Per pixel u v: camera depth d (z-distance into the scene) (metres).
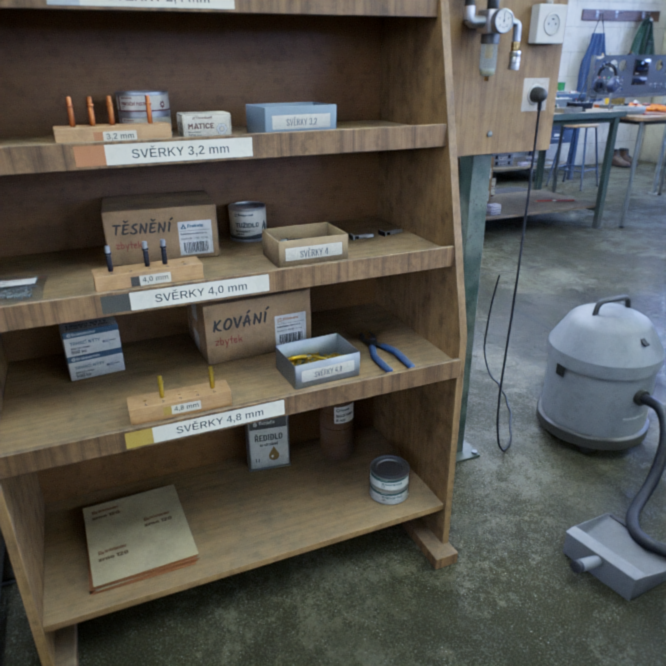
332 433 1.665
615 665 1.292
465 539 1.634
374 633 1.368
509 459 1.960
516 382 2.428
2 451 1.055
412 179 1.402
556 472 1.897
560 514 1.722
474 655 1.316
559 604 1.437
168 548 1.362
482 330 2.897
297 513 1.499
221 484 1.604
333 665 1.296
